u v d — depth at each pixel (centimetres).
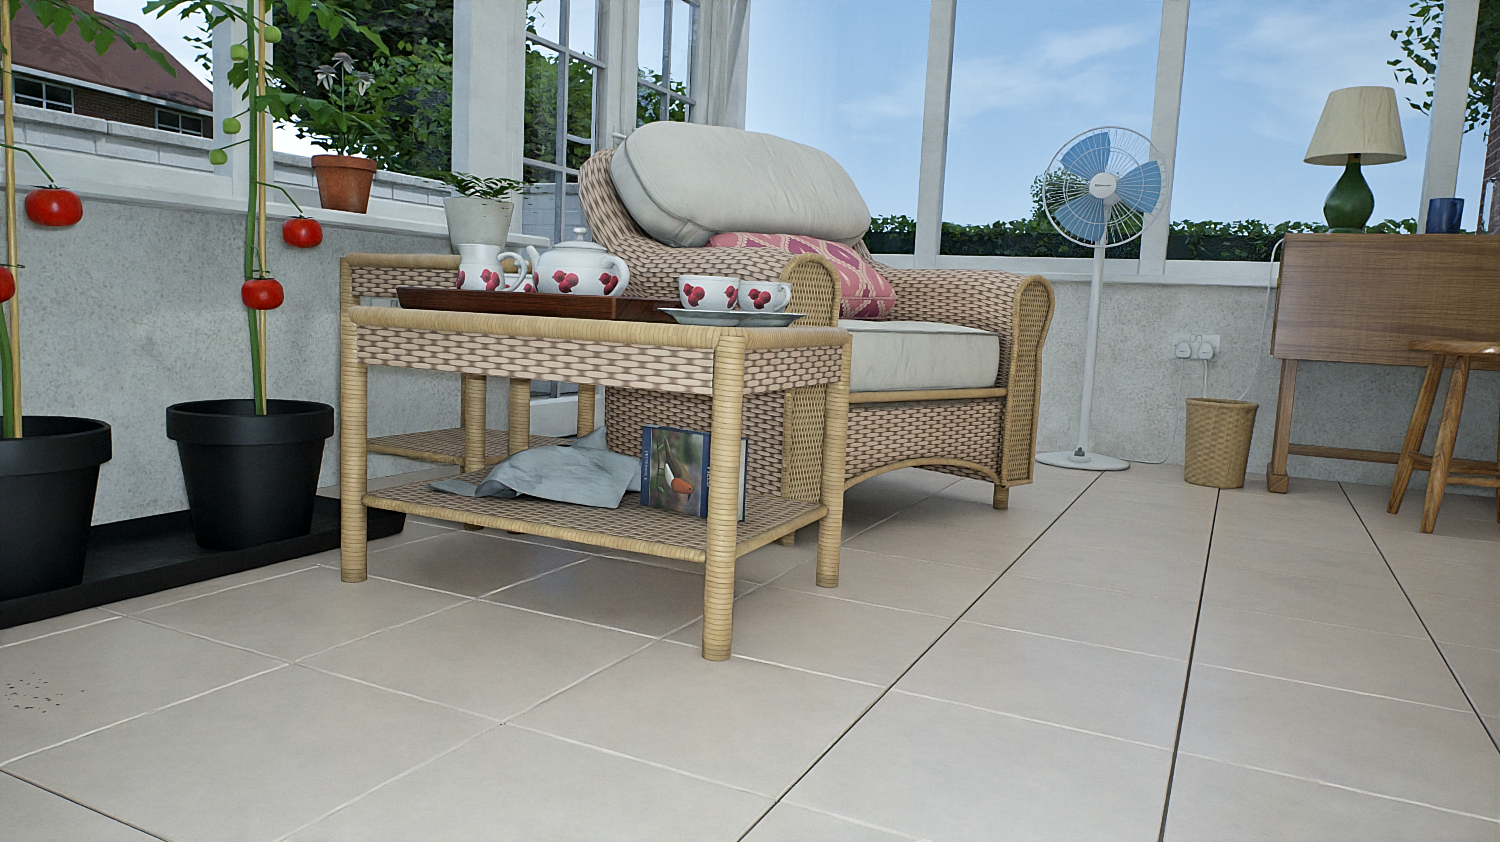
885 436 212.5
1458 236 265.9
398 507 155.9
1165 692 129.1
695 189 226.3
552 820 90.6
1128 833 93.0
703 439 154.4
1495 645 155.5
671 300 157.9
